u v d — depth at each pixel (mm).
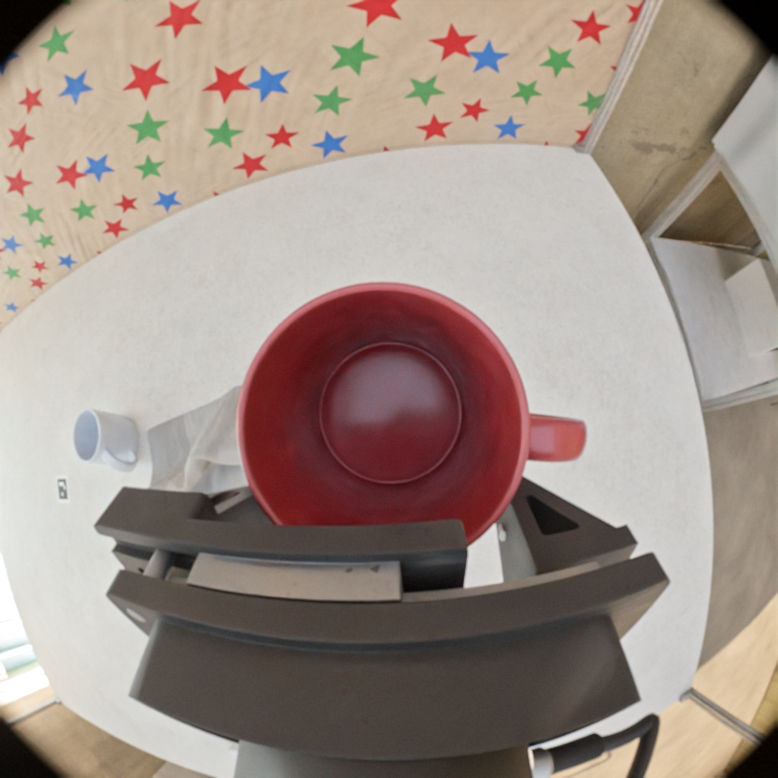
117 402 464
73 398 472
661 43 290
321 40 278
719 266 1065
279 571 53
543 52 304
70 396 473
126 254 526
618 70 298
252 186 533
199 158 430
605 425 427
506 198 503
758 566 955
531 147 531
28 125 155
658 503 399
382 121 460
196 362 469
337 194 516
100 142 289
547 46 290
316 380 160
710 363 980
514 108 440
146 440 450
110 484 438
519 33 273
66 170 292
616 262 475
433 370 181
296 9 214
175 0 127
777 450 1083
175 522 60
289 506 100
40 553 410
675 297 1043
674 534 386
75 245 469
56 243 428
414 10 242
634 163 811
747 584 944
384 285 88
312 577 52
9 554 405
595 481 414
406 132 493
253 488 89
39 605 380
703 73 313
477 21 259
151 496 67
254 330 474
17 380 494
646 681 327
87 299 513
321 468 151
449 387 181
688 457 409
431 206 503
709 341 997
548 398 439
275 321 475
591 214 495
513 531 92
